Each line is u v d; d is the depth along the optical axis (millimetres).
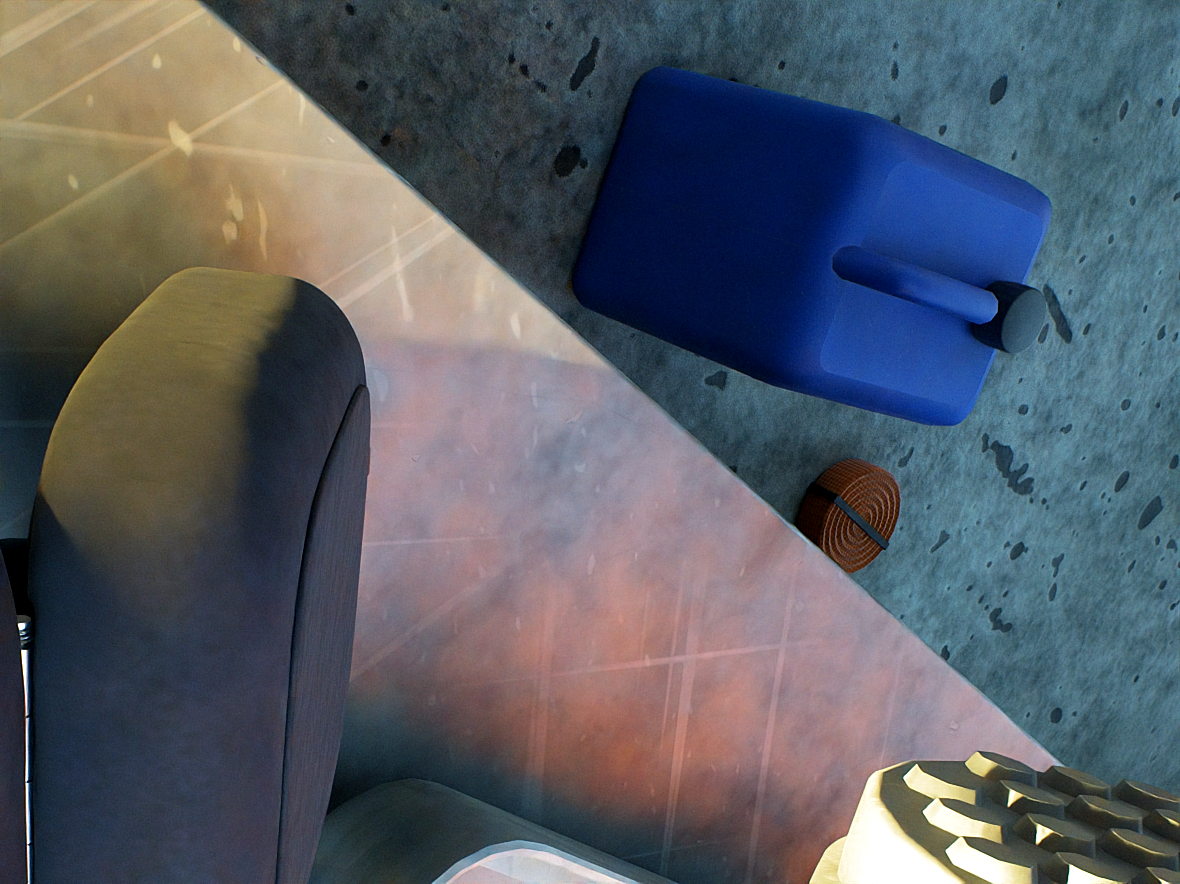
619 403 211
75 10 152
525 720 227
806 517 1597
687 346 1229
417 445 196
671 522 226
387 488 196
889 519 1636
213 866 126
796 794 270
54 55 153
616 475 216
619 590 226
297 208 174
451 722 219
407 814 200
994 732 296
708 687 246
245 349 129
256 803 126
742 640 246
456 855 189
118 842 124
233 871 127
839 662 261
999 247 1208
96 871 125
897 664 270
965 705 287
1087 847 61
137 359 125
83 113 157
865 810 61
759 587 242
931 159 1134
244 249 172
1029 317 1211
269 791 127
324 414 134
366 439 164
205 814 124
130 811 123
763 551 240
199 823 124
